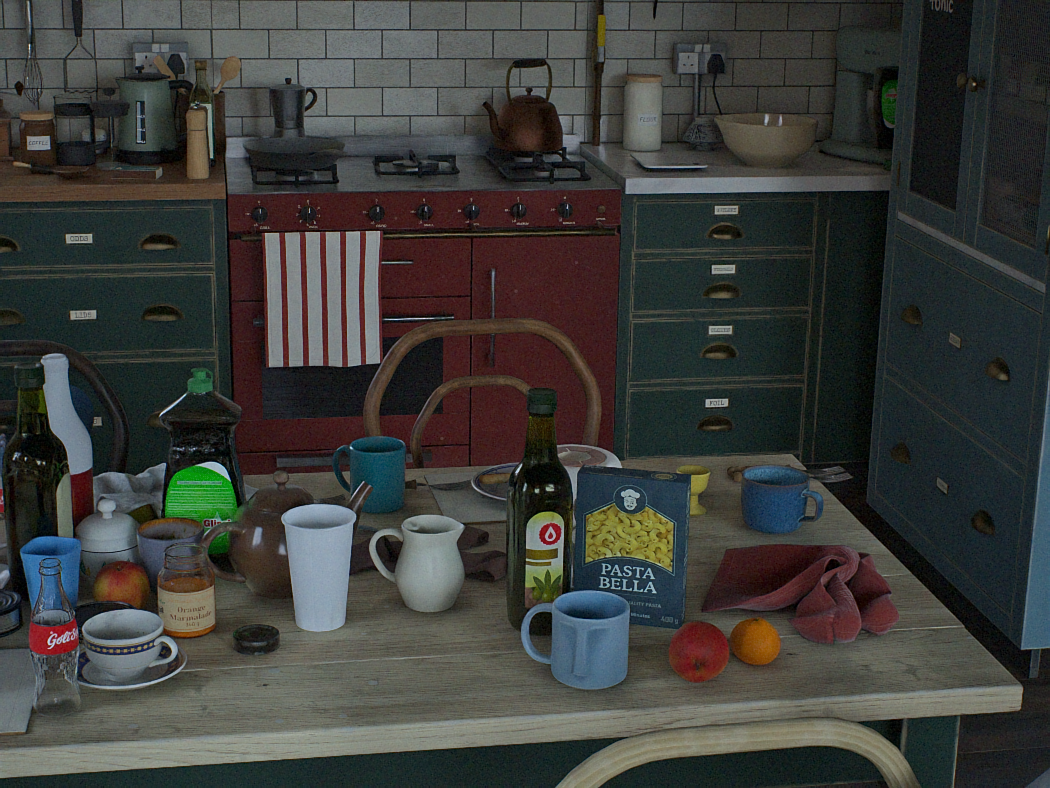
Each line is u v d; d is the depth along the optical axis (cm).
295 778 202.8
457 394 467.8
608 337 470.6
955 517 413.8
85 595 228.4
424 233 448.2
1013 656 395.1
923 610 228.5
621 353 475.1
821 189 468.0
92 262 444.5
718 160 489.4
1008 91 381.4
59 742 190.3
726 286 473.5
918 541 436.2
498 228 461.8
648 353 476.4
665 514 217.7
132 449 459.5
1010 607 386.6
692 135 503.9
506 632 219.6
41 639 192.7
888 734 214.6
